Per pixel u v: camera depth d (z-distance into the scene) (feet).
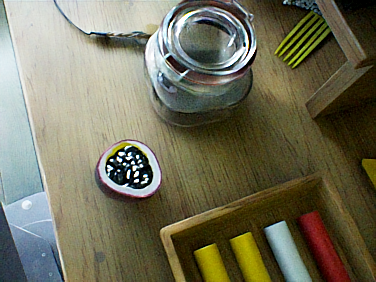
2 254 0.492
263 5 1.476
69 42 1.294
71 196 1.096
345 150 1.276
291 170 1.221
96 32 1.293
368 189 1.231
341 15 0.948
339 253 1.106
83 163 1.139
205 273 0.988
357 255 1.061
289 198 1.147
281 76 1.357
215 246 1.018
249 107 1.290
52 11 1.334
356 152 1.278
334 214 1.106
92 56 1.285
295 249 1.036
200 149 1.207
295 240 1.108
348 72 1.067
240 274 1.050
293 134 1.273
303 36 1.442
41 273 2.843
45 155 1.132
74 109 1.202
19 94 3.922
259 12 1.459
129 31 1.345
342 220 1.085
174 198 1.134
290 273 1.014
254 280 0.992
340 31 0.963
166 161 1.176
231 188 1.170
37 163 3.671
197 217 1.023
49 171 1.116
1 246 0.502
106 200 1.105
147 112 1.232
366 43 0.921
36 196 3.402
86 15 1.347
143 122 1.216
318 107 1.249
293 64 1.385
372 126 1.327
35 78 1.225
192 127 1.233
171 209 1.120
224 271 0.994
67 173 1.120
